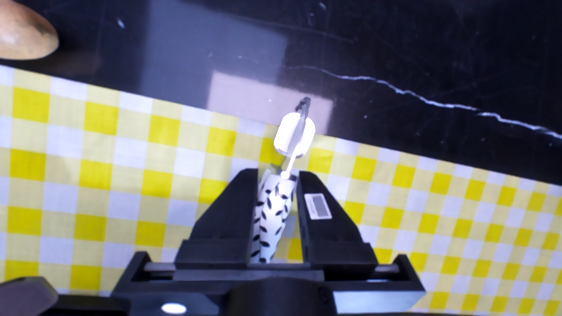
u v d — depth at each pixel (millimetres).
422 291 102
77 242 204
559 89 265
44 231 198
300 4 201
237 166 218
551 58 256
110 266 212
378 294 101
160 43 187
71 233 202
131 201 206
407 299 107
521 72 252
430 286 284
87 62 181
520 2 238
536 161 277
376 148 240
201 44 193
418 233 267
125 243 211
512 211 287
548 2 244
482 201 276
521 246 300
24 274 201
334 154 233
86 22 176
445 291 290
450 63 236
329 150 231
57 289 208
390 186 250
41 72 177
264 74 205
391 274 123
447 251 279
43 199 194
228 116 209
